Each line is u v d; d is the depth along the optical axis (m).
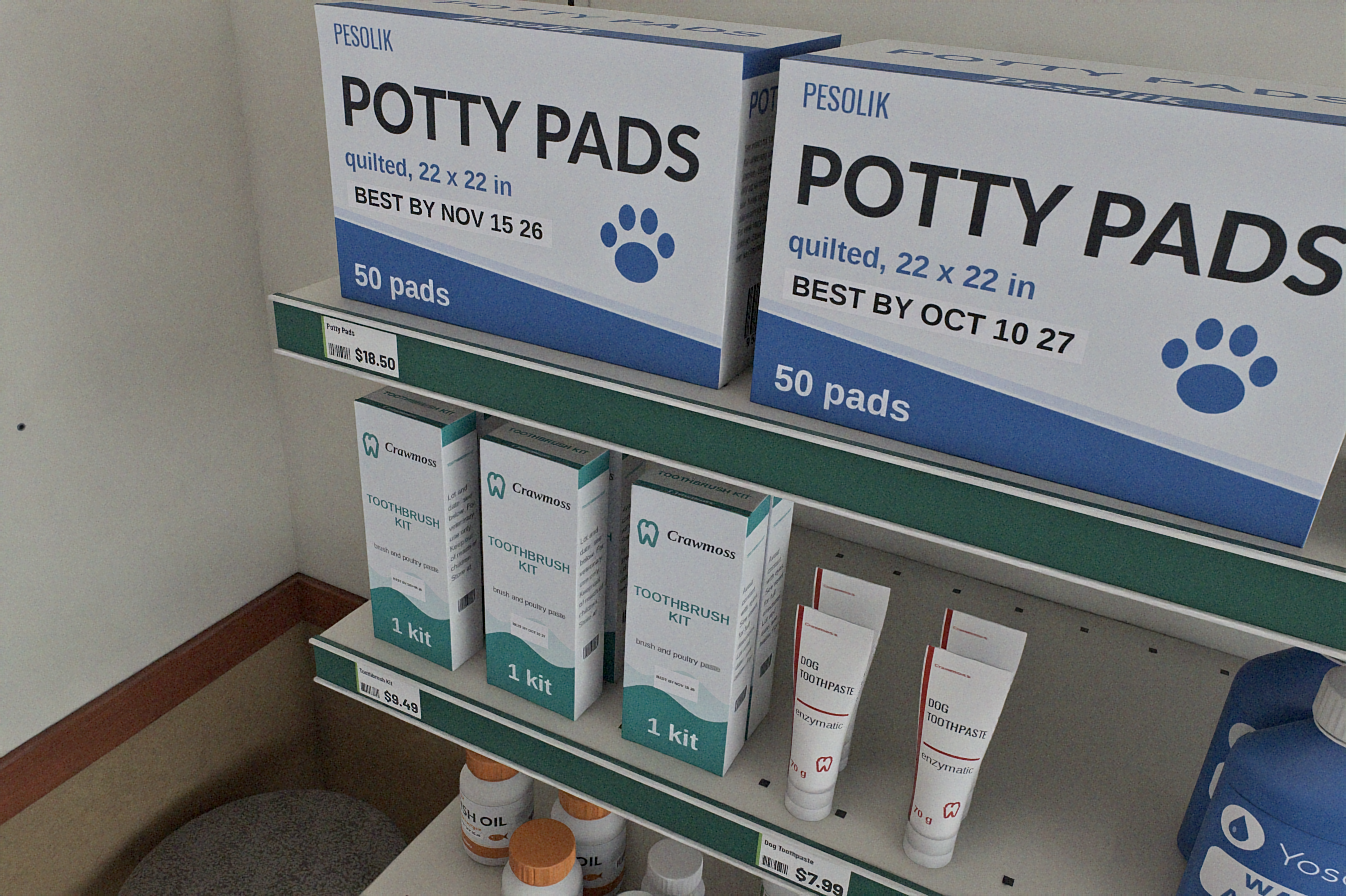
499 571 0.701
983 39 0.748
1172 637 0.846
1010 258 0.469
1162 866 0.636
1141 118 0.425
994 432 0.503
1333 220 0.407
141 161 1.080
